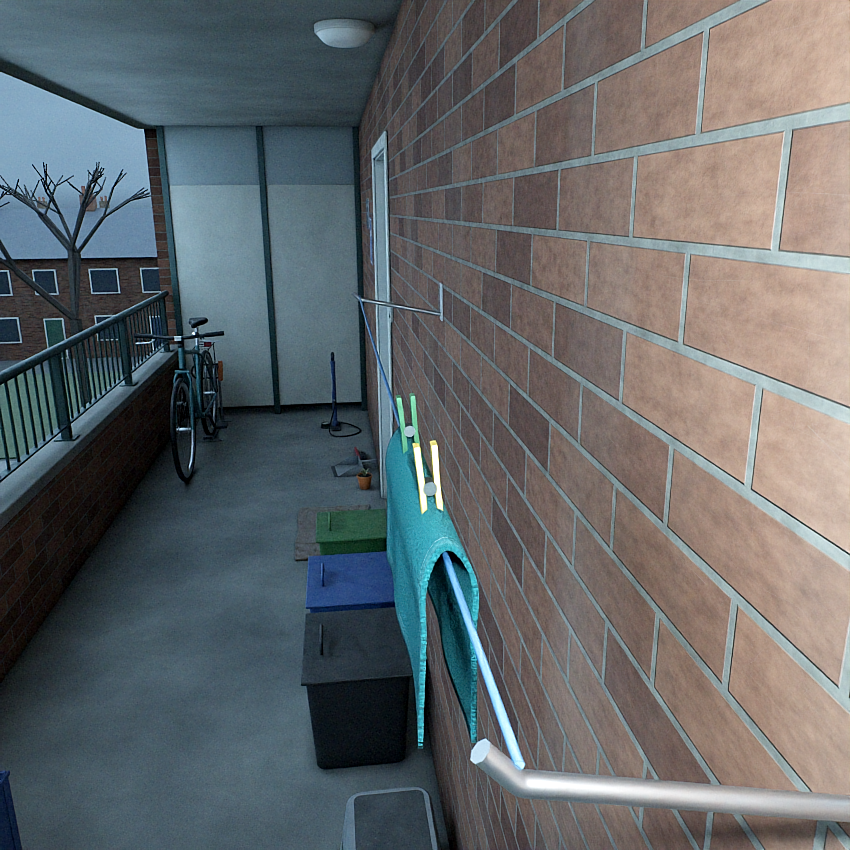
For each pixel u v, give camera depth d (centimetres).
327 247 641.2
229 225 626.6
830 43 39.3
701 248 53.9
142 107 492.2
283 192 624.9
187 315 641.9
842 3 38.2
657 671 64.7
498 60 113.9
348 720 240.3
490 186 123.3
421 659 47.0
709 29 51.5
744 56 47.3
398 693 239.3
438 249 186.3
